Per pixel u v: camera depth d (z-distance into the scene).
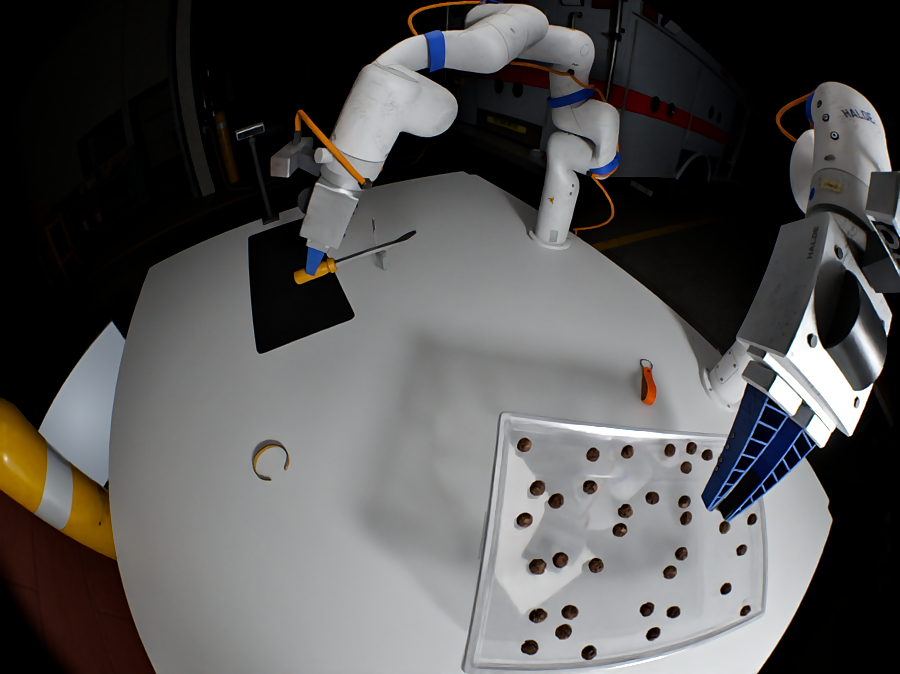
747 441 0.114
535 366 0.569
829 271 0.072
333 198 0.340
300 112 0.287
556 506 0.287
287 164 0.299
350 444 0.455
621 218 2.814
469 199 1.039
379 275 0.730
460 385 0.536
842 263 0.066
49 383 1.112
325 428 0.470
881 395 0.495
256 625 0.256
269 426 0.462
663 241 2.587
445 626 0.293
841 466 0.947
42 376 1.123
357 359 0.564
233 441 0.436
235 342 0.577
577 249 0.853
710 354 0.606
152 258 2.225
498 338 0.611
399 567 0.343
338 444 0.454
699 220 3.182
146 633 0.161
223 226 2.525
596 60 1.520
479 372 0.556
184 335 0.583
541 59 0.440
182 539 0.311
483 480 0.429
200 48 2.051
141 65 1.710
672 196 2.813
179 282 0.717
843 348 0.065
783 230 0.112
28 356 1.198
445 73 2.913
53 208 1.759
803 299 0.084
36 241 1.619
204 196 3.216
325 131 5.278
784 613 0.181
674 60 1.405
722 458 0.133
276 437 0.451
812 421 0.091
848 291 0.063
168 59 1.565
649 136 1.916
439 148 4.070
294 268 0.742
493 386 0.537
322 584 0.316
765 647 0.147
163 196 3.600
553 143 0.660
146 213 3.179
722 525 0.252
